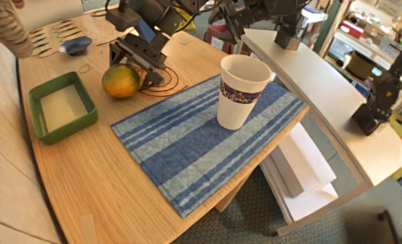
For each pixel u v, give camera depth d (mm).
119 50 359
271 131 360
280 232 837
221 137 338
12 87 338
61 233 222
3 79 288
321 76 716
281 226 941
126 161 292
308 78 684
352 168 459
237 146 329
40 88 347
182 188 270
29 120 320
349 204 1039
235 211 985
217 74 468
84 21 685
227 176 289
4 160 173
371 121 477
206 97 405
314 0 2948
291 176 828
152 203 254
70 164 274
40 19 653
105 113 353
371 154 458
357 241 873
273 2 423
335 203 522
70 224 216
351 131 513
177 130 339
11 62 406
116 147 306
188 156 306
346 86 701
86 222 221
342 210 1011
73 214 226
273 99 428
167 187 268
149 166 287
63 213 224
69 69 442
